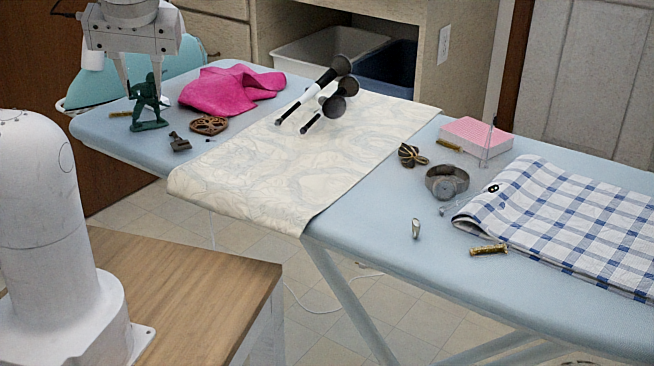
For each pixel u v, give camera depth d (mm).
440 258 675
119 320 625
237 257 820
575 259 664
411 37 2489
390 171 838
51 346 579
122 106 1010
